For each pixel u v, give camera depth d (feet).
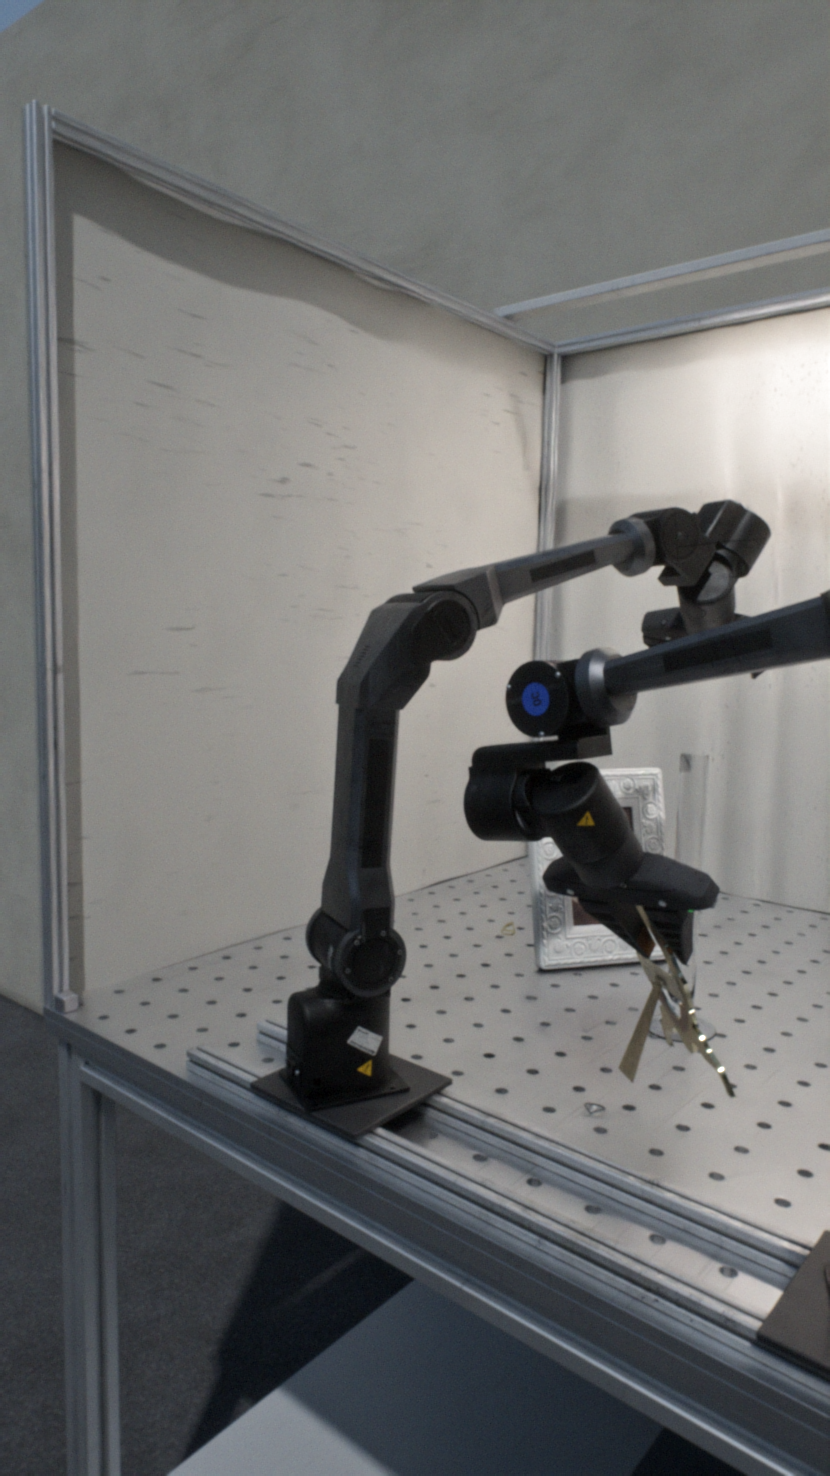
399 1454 4.198
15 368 9.973
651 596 5.345
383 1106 2.613
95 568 3.467
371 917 2.575
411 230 6.626
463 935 4.361
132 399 3.532
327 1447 4.225
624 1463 4.179
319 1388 4.551
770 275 5.145
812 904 4.897
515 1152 2.537
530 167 6.008
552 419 5.561
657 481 5.271
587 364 5.484
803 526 4.777
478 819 2.362
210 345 3.788
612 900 2.398
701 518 3.120
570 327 5.916
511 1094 2.876
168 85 8.117
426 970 3.903
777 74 5.047
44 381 3.182
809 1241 2.103
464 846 5.416
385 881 2.620
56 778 3.364
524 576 2.748
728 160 5.239
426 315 4.749
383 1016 2.679
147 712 3.702
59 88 9.110
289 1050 2.688
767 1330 1.803
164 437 3.658
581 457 5.552
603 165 5.700
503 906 4.834
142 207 3.498
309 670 4.344
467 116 6.271
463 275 6.384
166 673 3.758
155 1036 3.221
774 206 5.106
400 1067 2.848
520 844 5.892
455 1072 3.025
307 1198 2.649
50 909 3.380
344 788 2.621
